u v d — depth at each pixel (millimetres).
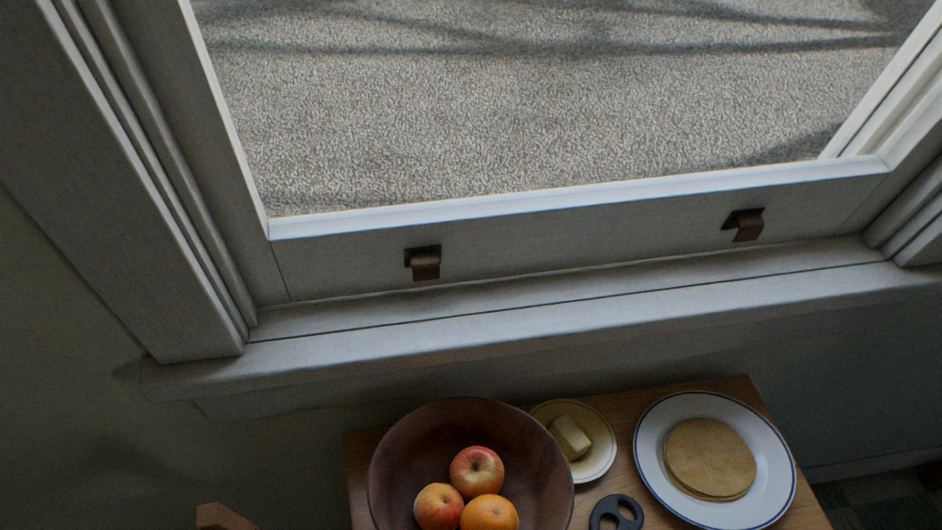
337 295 485
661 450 612
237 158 348
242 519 508
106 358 451
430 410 526
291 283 461
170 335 417
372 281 477
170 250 342
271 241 415
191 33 281
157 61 289
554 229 458
